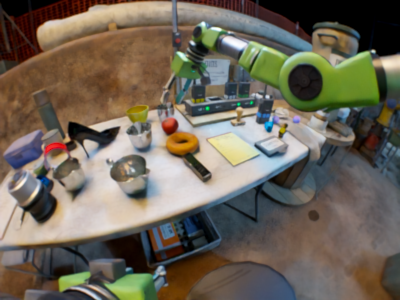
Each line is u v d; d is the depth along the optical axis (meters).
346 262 0.453
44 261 0.460
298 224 0.824
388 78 0.056
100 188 0.292
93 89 0.920
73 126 0.307
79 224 0.207
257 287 0.388
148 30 0.878
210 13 1.163
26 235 0.140
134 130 0.428
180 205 0.267
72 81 0.805
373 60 0.065
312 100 0.149
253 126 0.548
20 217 0.167
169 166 0.362
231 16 1.254
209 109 0.589
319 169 1.284
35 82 0.635
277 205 0.991
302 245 0.684
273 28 1.525
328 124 0.659
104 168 0.351
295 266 0.577
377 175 1.023
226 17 1.243
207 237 0.829
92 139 0.381
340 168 1.256
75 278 0.070
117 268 0.100
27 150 0.322
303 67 0.142
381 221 0.546
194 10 1.093
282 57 0.169
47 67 0.642
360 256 0.430
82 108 0.945
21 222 0.155
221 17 1.229
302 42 1.855
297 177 0.972
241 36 1.195
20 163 0.317
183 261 0.693
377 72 0.064
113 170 0.264
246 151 0.399
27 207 0.150
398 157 1.229
